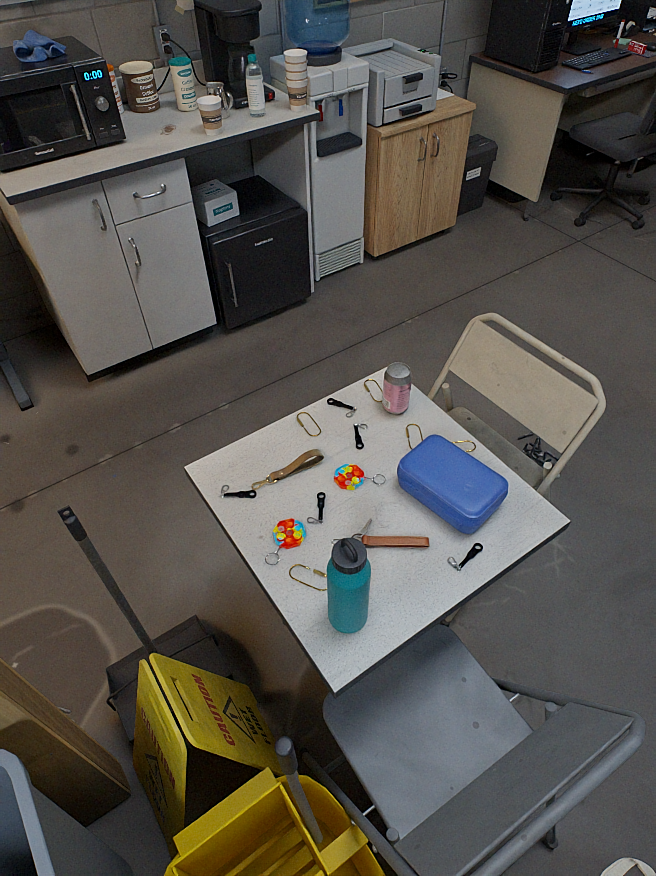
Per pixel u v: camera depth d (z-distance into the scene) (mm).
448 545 1166
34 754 1105
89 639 1805
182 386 2567
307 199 2658
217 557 1992
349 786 1529
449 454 1228
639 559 1962
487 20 3254
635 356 2656
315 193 2727
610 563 1954
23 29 2122
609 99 3725
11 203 1882
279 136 2618
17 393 2473
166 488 2192
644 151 3109
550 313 2882
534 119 3150
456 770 1172
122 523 2090
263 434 1374
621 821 1468
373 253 3160
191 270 2450
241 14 2123
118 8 2247
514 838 819
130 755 1586
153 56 2416
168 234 2289
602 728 968
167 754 1156
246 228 2505
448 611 1076
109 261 2218
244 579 1935
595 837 1447
